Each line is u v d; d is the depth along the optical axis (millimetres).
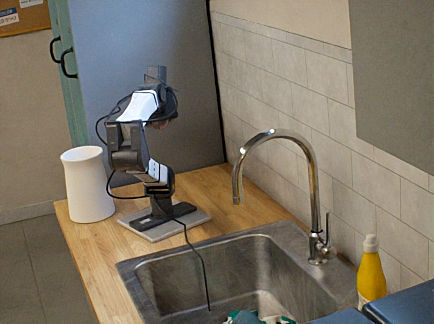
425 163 746
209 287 1906
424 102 723
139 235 1988
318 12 1600
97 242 1973
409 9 710
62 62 2247
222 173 2378
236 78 2203
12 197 4491
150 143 2379
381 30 772
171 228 1981
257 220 1996
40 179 4522
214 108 2421
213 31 2315
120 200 2251
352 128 1553
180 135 2407
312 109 1729
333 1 1520
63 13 2297
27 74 4303
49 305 3465
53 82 4373
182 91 2365
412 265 1424
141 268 1822
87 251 1925
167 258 1847
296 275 1745
